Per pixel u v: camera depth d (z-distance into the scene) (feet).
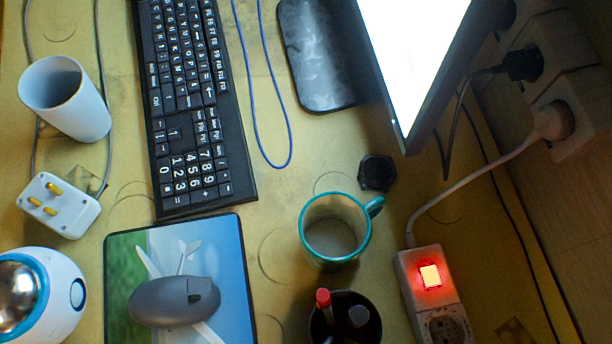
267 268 1.799
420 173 1.957
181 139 1.970
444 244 1.834
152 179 1.905
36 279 1.475
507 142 1.996
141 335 1.692
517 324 1.712
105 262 1.800
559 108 1.373
